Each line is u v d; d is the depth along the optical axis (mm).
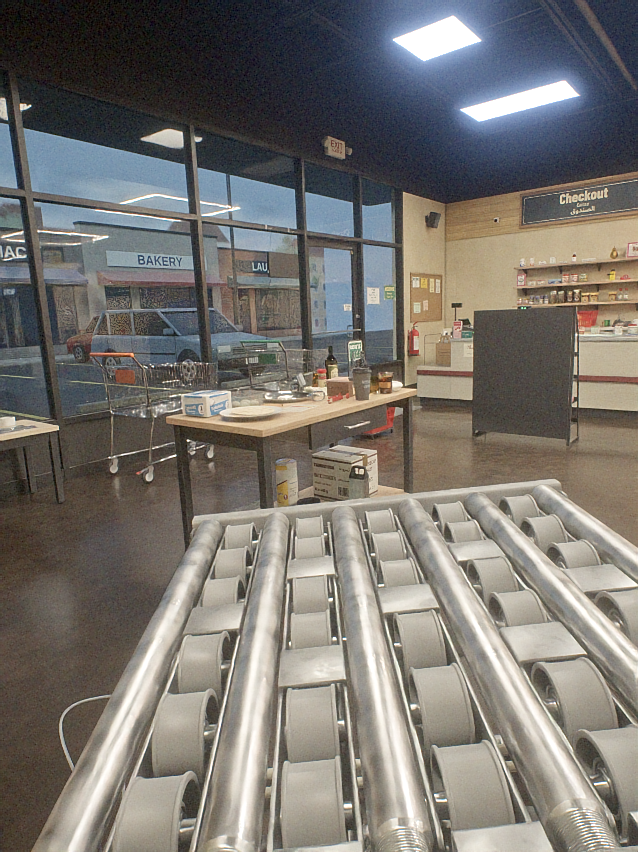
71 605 2428
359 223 7149
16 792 1463
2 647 2130
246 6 5343
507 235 8386
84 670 1968
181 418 2379
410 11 5623
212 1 5031
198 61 4973
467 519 1253
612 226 7504
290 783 548
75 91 4159
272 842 519
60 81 4054
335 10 5498
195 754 642
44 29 3935
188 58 4888
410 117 7841
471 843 476
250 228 5708
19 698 1833
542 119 7197
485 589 922
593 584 887
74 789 560
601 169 7463
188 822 560
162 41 4673
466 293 8953
